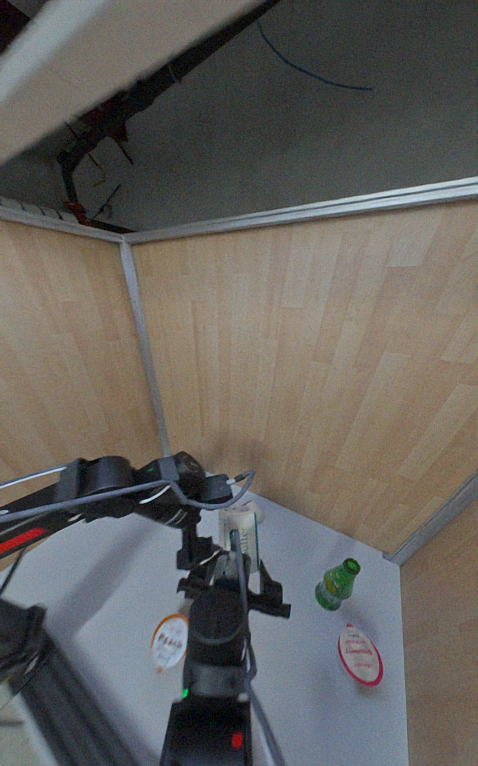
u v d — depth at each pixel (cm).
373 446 48.4
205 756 17.8
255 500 77.0
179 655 39.9
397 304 35.0
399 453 46.3
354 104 84.7
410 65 74.8
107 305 57.0
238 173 114.1
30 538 24.7
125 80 14.4
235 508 47.4
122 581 54.7
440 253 30.2
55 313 48.4
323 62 83.9
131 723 36.7
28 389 48.7
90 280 52.0
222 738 18.8
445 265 30.5
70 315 50.9
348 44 79.2
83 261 49.6
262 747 35.0
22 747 71.6
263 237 39.8
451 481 43.7
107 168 151.2
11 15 89.2
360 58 79.3
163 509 31.5
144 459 87.4
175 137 121.2
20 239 40.5
